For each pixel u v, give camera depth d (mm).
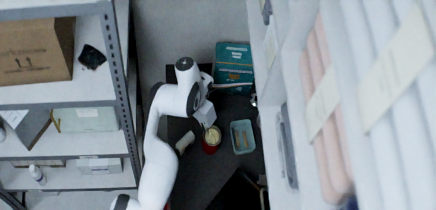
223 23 1739
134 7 1586
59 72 1243
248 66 1726
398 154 559
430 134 468
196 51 1893
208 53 1918
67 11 911
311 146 936
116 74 1161
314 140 901
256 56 1348
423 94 478
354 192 831
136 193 2491
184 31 1756
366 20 648
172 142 1802
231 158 1808
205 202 1717
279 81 1155
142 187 1199
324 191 852
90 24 1387
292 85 993
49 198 2397
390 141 572
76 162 1953
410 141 509
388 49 555
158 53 1873
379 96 586
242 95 1933
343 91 673
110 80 1314
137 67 1872
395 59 537
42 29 1055
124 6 1434
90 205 2421
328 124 822
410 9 497
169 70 1939
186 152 1792
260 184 1758
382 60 574
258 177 1790
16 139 1631
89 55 1325
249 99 1908
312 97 896
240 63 1726
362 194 608
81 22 1386
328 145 819
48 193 2344
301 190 899
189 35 1784
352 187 782
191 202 1709
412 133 506
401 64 522
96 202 2433
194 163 1777
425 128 493
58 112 1493
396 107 543
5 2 872
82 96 1279
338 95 759
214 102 1904
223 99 1916
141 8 1597
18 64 1165
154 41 1792
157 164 1224
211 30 1771
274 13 1079
